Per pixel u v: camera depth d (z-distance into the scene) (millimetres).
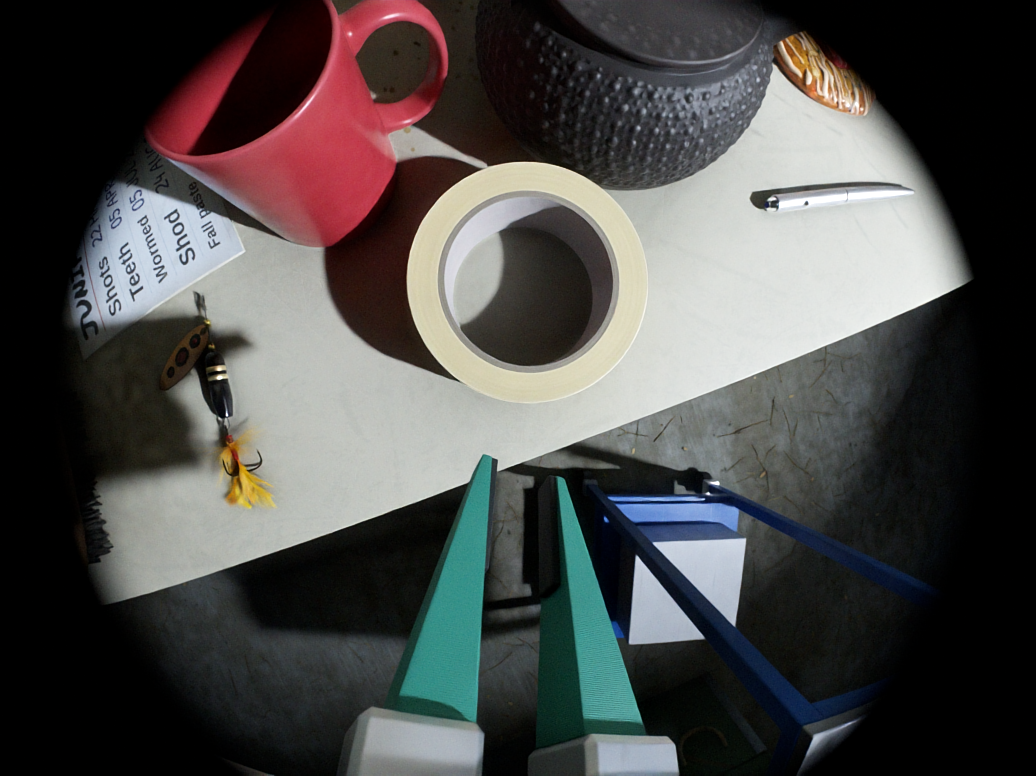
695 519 950
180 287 204
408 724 54
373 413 217
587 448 1147
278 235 209
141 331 205
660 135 159
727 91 149
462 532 88
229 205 206
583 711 67
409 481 221
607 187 198
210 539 214
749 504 898
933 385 1225
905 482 1234
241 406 212
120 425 207
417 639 67
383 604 1130
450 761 52
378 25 130
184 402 209
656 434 1158
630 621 847
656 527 927
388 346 216
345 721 1141
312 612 1117
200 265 204
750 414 1176
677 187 222
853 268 233
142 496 210
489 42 159
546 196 180
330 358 214
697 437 1168
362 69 206
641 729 68
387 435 219
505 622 1157
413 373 218
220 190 139
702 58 136
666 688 1208
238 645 1106
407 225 213
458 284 217
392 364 217
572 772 61
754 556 1203
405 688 60
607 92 147
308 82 179
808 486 1204
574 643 78
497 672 1165
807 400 1188
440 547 1132
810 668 1247
